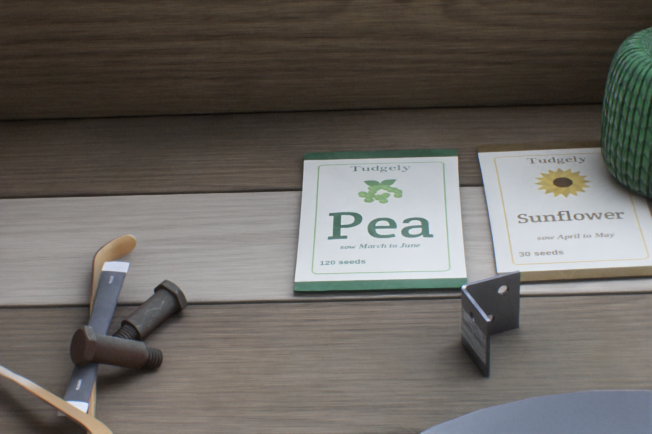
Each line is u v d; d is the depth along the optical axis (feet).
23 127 3.055
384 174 2.817
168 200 2.812
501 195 2.752
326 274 2.584
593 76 2.983
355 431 2.278
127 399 2.362
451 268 2.580
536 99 3.013
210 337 2.478
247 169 2.885
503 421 2.185
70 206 2.812
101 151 2.965
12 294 2.598
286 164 2.893
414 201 2.737
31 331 2.512
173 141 2.981
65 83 3.026
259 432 2.286
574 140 2.913
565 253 2.599
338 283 2.563
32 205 2.821
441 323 2.478
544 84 2.996
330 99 3.027
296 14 2.936
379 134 2.965
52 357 2.454
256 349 2.447
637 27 2.927
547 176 2.793
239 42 2.969
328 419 2.302
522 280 2.549
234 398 2.352
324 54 2.977
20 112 3.062
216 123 3.029
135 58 2.993
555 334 2.440
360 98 3.024
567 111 3.002
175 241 2.704
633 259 2.580
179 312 2.536
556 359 2.389
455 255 2.607
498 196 2.750
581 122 2.966
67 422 2.324
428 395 2.336
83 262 2.665
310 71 2.997
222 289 2.582
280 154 2.923
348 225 2.685
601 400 2.199
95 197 2.833
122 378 2.404
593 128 2.946
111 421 2.321
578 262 2.581
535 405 2.196
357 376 2.381
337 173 2.831
